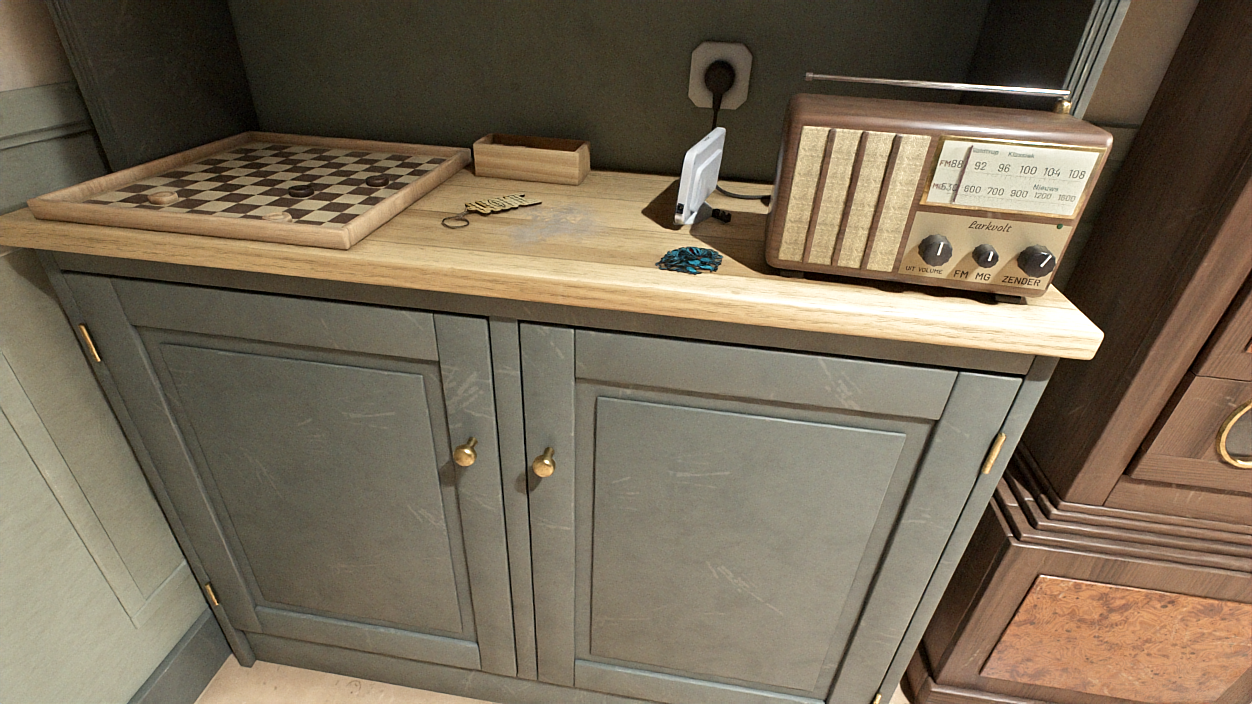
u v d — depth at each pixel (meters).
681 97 0.867
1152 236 0.755
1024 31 0.662
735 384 0.649
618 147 0.916
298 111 0.960
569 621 0.905
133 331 0.739
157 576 0.980
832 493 0.709
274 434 0.796
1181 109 0.731
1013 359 0.589
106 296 0.713
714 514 0.754
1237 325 0.695
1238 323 0.694
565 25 0.841
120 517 0.902
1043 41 0.620
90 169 0.800
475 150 0.846
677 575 0.822
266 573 0.961
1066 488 0.864
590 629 0.921
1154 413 0.778
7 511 0.746
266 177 0.795
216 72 0.884
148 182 0.758
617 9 0.822
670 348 0.638
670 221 0.739
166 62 0.803
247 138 0.938
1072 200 0.516
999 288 0.567
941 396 0.620
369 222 0.657
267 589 0.984
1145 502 0.850
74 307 0.732
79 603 0.853
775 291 0.583
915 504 0.696
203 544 0.941
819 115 0.525
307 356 0.726
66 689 0.848
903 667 0.850
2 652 0.759
